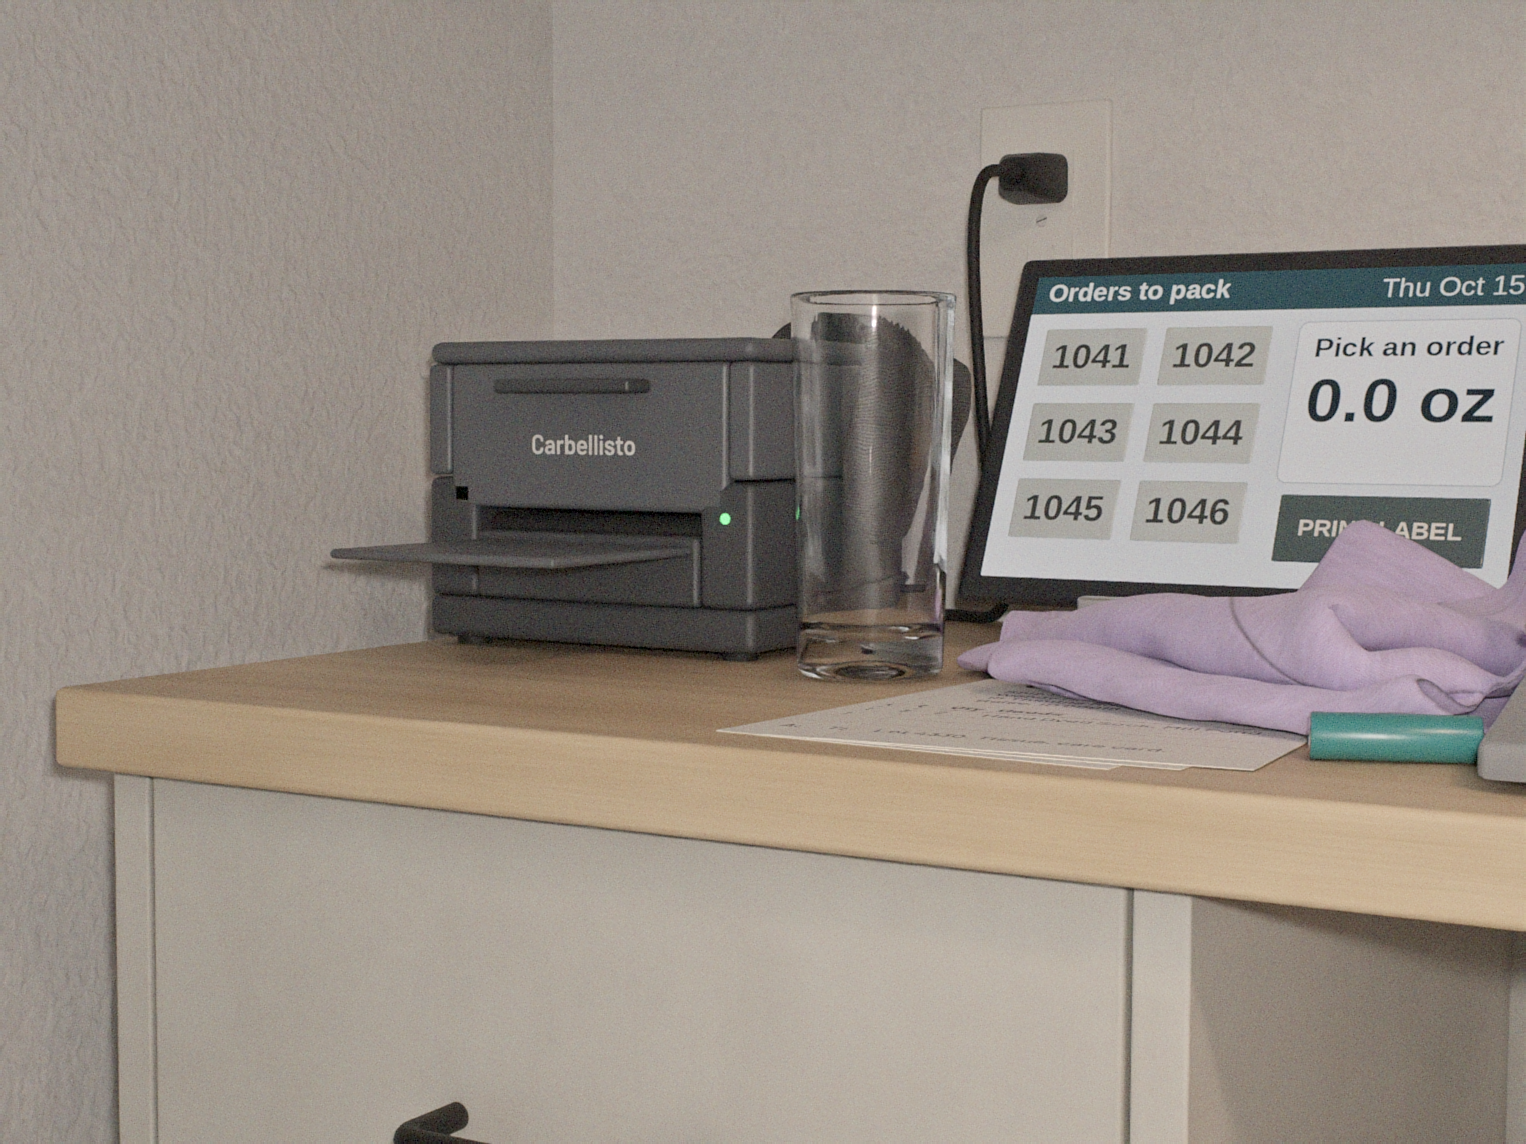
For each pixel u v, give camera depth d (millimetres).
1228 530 949
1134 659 788
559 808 743
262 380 1093
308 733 795
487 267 1240
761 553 951
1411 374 936
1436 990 906
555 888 770
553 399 991
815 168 1204
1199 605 779
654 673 914
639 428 970
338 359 1139
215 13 1057
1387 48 1050
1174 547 958
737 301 1232
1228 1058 690
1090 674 791
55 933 995
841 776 689
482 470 1013
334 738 789
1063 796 653
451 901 793
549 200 1286
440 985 798
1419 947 881
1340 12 1060
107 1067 1024
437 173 1200
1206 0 1092
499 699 827
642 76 1255
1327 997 777
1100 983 672
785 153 1212
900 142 1178
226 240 1068
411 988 804
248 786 813
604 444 979
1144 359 998
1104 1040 672
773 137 1215
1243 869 627
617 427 975
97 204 1000
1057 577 979
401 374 1181
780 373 958
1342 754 682
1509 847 591
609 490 979
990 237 1149
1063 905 677
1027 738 726
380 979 811
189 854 855
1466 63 1032
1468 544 899
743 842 710
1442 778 654
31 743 979
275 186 1095
